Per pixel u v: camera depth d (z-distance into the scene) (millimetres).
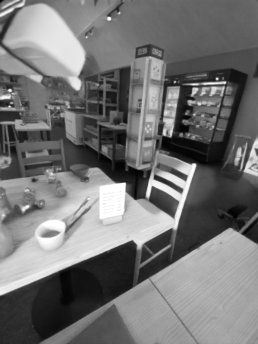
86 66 9515
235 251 964
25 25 191
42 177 1003
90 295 1090
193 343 565
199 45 4206
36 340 867
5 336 860
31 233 587
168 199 2345
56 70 246
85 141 4507
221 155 4271
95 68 9097
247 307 684
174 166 1229
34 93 8668
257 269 860
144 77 1395
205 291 736
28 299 1049
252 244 1026
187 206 2214
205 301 697
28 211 698
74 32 7130
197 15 3591
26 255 504
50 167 1472
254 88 3573
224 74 3359
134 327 596
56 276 1193
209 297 713
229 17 3251
